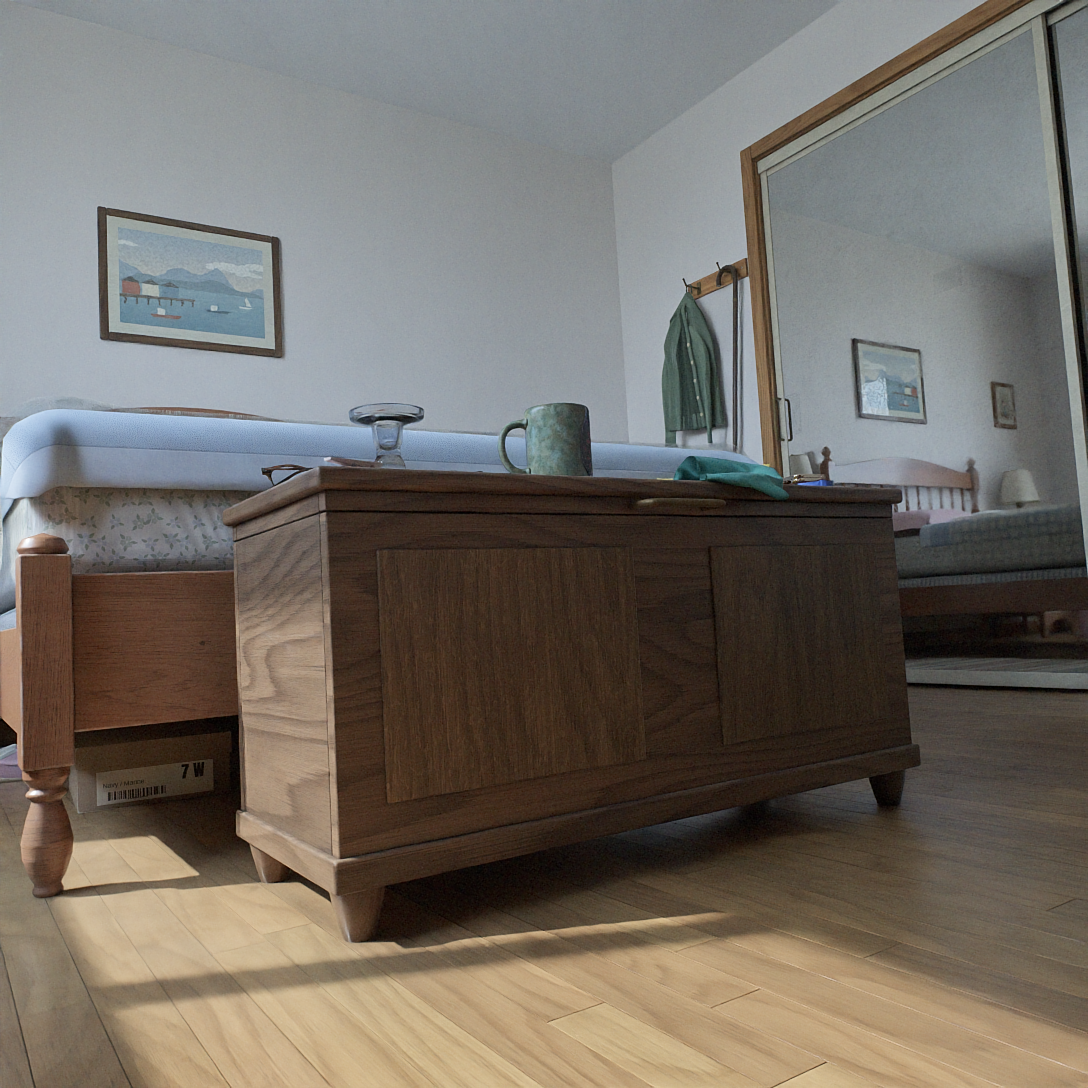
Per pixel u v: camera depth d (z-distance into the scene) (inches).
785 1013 28.52
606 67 144.68
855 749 53.18
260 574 44.61
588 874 44.70
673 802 45.16
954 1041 26.16
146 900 44.54
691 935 35.69
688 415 153.08
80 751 67.85
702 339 149.22
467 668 39.91
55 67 124.24
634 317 170.73
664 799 44.88
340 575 37.37
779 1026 27.68
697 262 156.71
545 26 133.70
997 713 93.22
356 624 37.54
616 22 133.70
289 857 40.21
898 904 37.89
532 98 152.23
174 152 131.75
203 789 71.76
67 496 50.02
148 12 125.86
